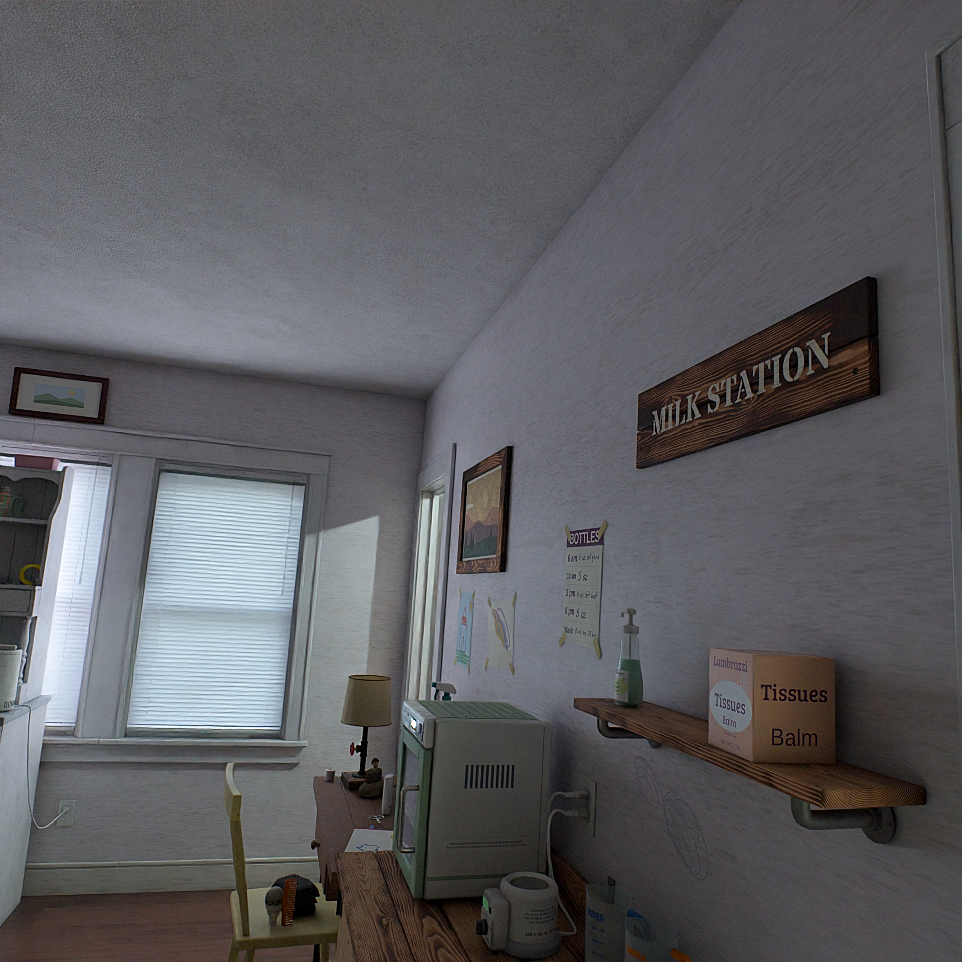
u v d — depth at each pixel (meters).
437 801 1.547
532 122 1.659
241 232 2.263
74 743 3.321
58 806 3.298
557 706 1.790
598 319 1.789
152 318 3.055
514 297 2.542
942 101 0.825
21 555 3.298
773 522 1.068
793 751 0.860
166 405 3.683
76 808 3.321
